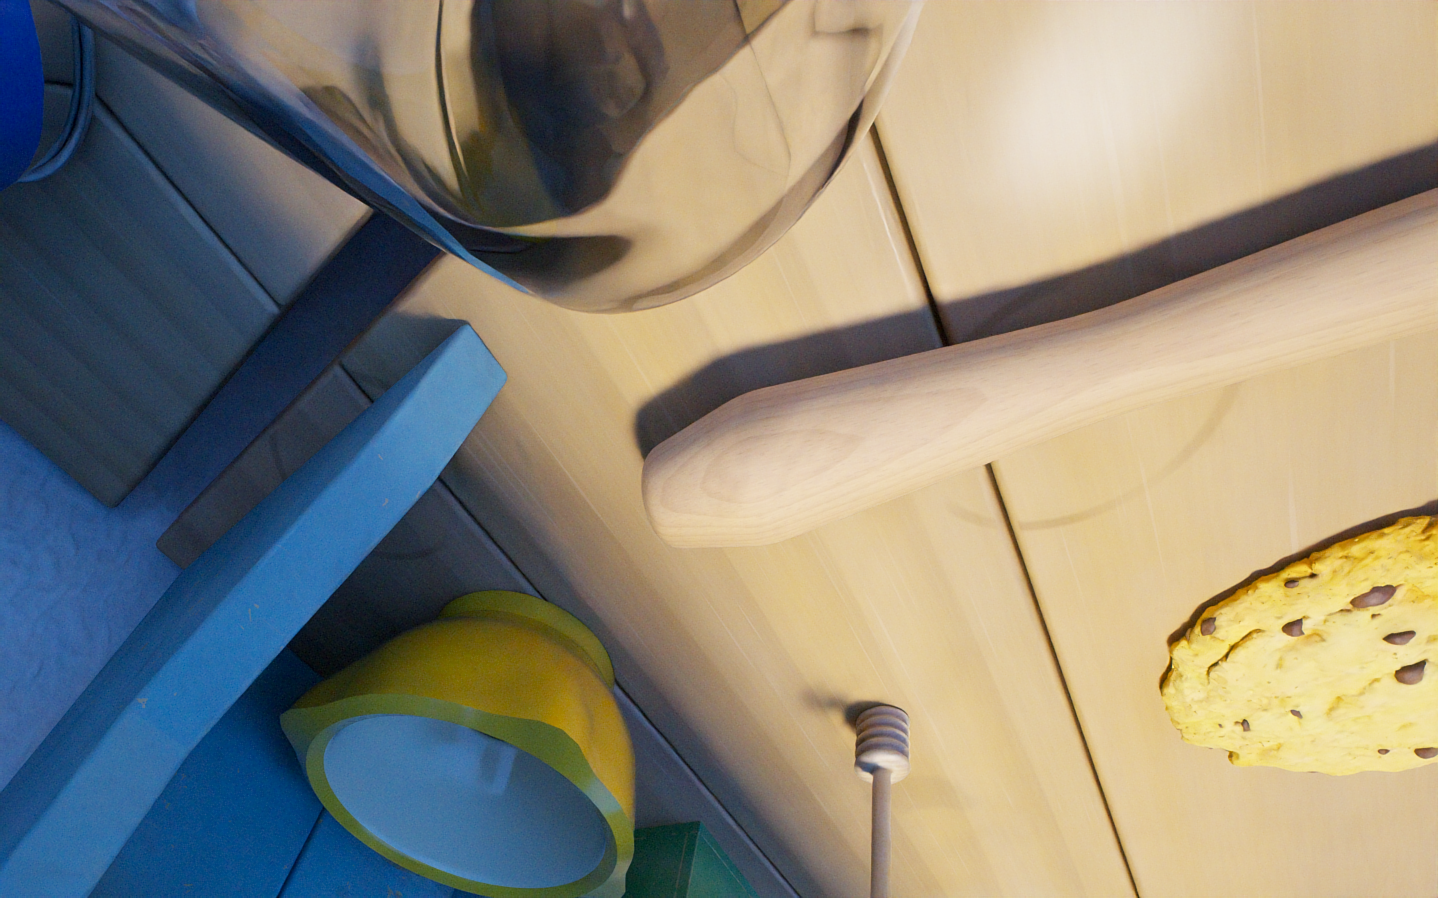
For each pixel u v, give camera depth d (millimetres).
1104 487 204
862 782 332
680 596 276
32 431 298
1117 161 153
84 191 215
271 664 358
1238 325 149
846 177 166
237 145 195
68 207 221
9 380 280
